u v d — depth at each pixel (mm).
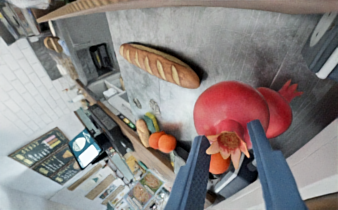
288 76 186
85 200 3083
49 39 1250
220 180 344
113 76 1693
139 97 601
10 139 1397
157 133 581
